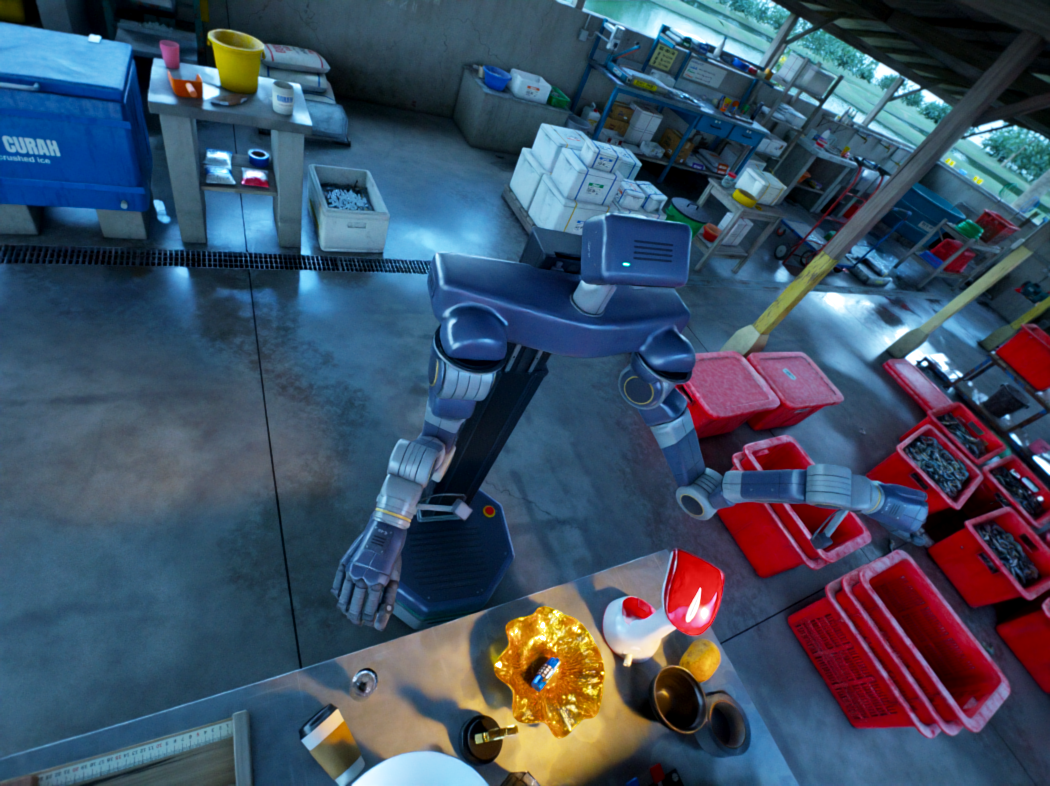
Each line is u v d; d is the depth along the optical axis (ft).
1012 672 8.096
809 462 7.770
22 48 5.855
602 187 10.947
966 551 8.792
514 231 12.040
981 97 6.589
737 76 17.955
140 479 5.436
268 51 11.141
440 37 13.483
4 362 5.726
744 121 17.400
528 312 2.599
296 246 8.880
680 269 2.420
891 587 6.822
